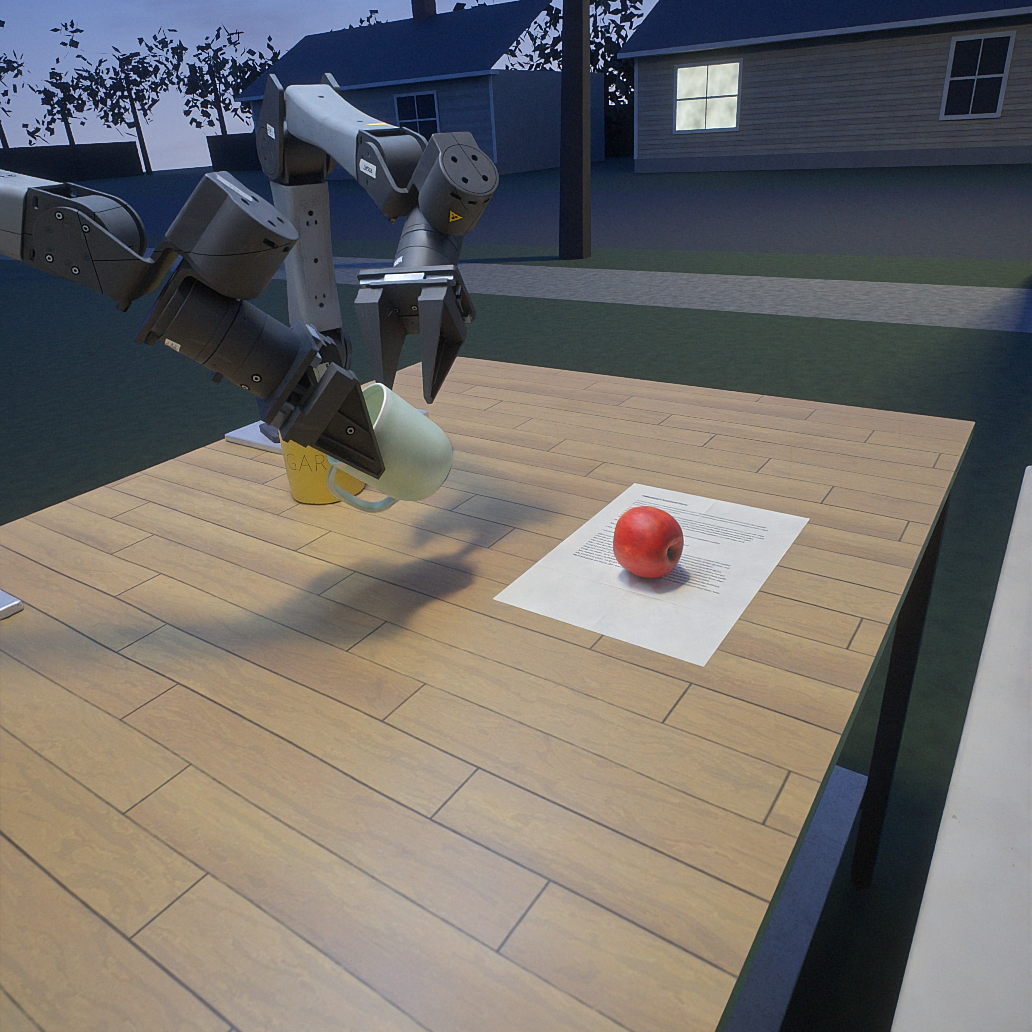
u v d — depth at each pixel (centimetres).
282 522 91.3
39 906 46.3
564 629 68.7
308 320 106.8
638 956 41.4
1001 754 66.4
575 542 82.8
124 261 55.9
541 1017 38.9
